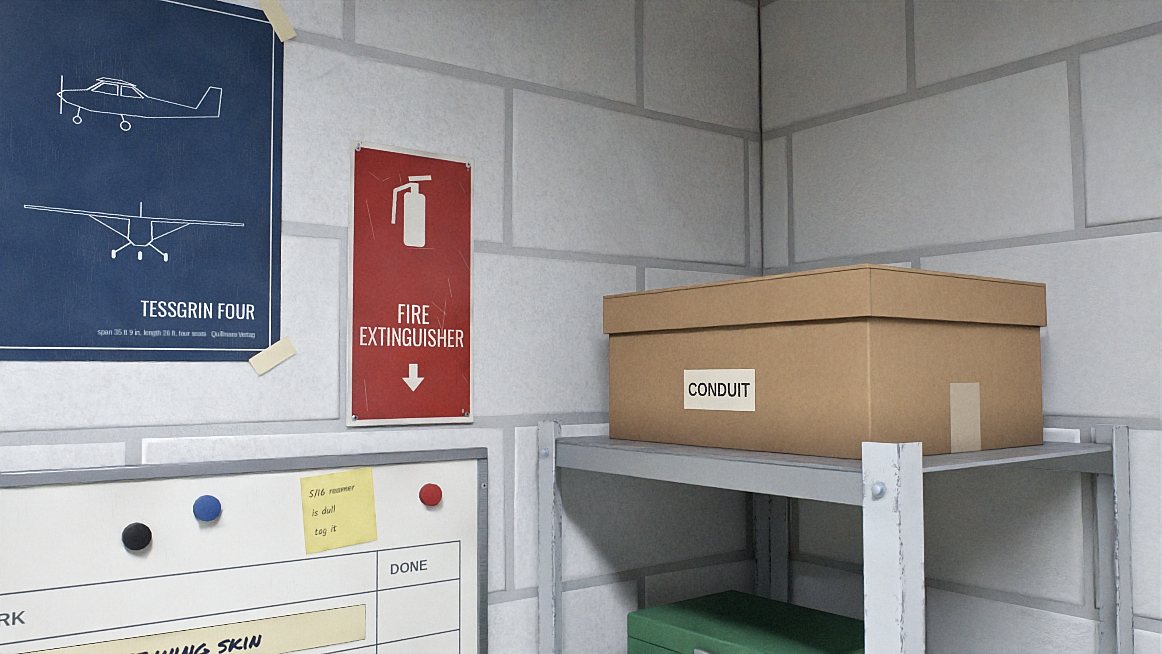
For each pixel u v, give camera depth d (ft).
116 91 2.709
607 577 3.739
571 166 3.713
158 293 2.757
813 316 2.642
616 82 3.879
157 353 2.748
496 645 3.411
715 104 4.226
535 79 3.631
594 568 3.696
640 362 3.302
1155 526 2.956
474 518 3.336
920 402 2.628
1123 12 3.082
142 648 2.653
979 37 3.507
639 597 3.835
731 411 2.921
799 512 4.148
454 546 3.282
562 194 3.680
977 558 3.451
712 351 3.000
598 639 3.695
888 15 3.844
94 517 2.598
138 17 2.754
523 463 3.517
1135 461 3.013
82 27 2.661
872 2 3.910
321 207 3.085
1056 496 3.219
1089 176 3.159
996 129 3.444
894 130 3.807
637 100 3.950
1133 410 3.024
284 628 2.903
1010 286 2.913
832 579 3.989
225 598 2.803
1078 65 3.205
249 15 2.956
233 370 2.884
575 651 3.625
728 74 4.286
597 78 3.819
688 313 3.079
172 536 2.721
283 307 2.988
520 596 3.487
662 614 3.411
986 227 3.466
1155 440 2.966
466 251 3.396
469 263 3.401
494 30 3.525
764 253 4.363
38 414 2.556
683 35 4.124
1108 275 3.101
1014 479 3.345
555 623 3.477
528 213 3.578
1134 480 3.014
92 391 2.641
